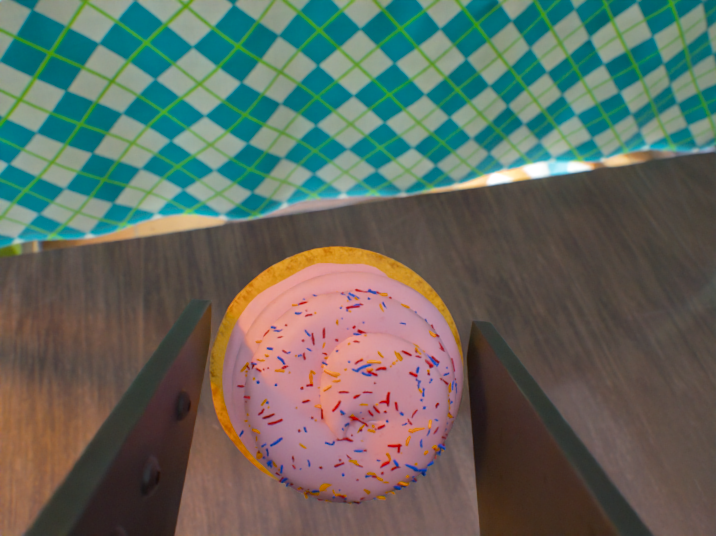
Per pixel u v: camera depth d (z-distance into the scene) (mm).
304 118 421
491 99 445
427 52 388
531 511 93
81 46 332
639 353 444
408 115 434
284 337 115
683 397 426
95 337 411
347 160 467
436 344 121
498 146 505
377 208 502
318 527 354
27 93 340
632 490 384
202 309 125
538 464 91
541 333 446
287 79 385
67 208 426
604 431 405
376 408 113
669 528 372
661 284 483
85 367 398
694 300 477
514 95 455
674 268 494
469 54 400
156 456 92
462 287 463
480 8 371
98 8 318
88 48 335
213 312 431
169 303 432
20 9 301
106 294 431
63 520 61
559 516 83
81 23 322
